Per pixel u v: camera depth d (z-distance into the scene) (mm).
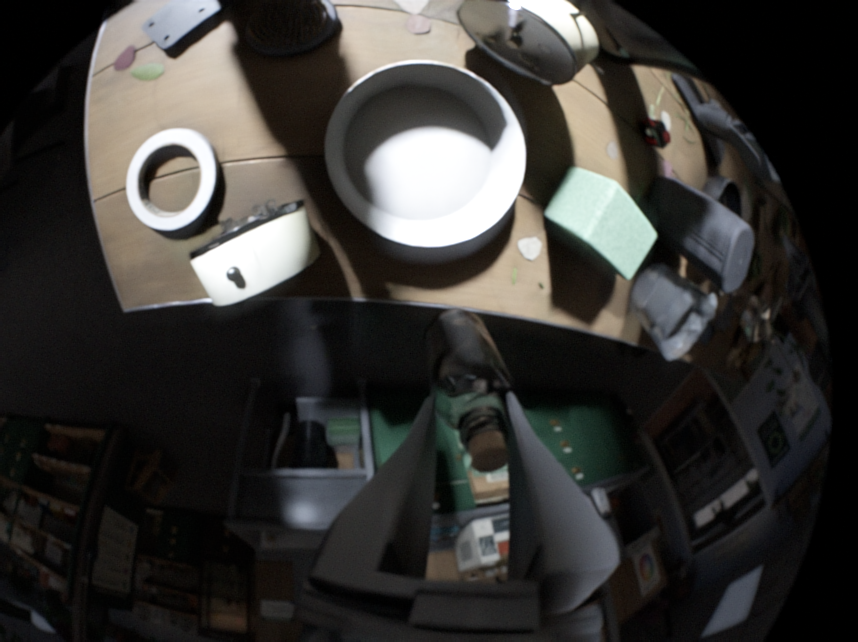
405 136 177
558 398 1882
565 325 365
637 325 364
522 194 220
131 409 1675
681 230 154
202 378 1551
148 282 247
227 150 165
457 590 52
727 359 473
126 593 1430
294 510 1193
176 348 1348
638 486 1588
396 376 1722
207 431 1971
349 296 310
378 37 96
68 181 445
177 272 248
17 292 654
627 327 368
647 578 1391
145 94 84
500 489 1677
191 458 2275
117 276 226
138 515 1968
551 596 55
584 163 177
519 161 164
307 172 199
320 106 150
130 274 231
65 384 1342
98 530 1342
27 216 396
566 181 190
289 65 112
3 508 936
